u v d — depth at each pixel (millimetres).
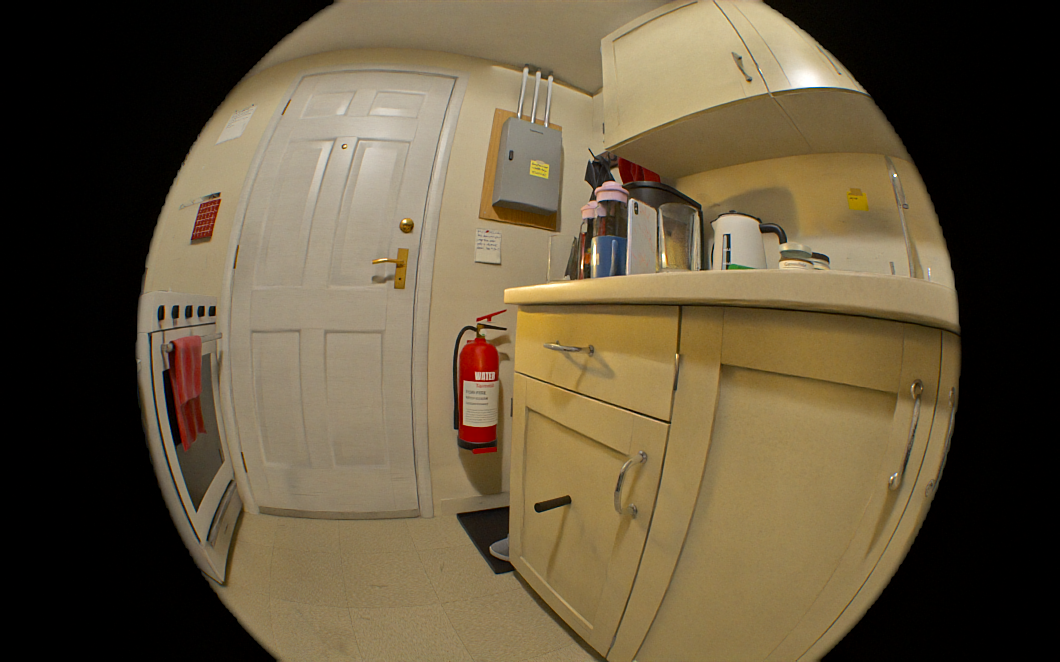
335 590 683
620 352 561
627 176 1240
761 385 352
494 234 1345
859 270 557
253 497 879
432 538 1150
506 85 1257
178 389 390
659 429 484
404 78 1013
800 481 287
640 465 512
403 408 1237
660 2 614
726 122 641
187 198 519
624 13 756
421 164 1151
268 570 597
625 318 551
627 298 496
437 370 1292
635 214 547
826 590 192
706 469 414
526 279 1438
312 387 1044
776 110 492
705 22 490
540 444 793
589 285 572
